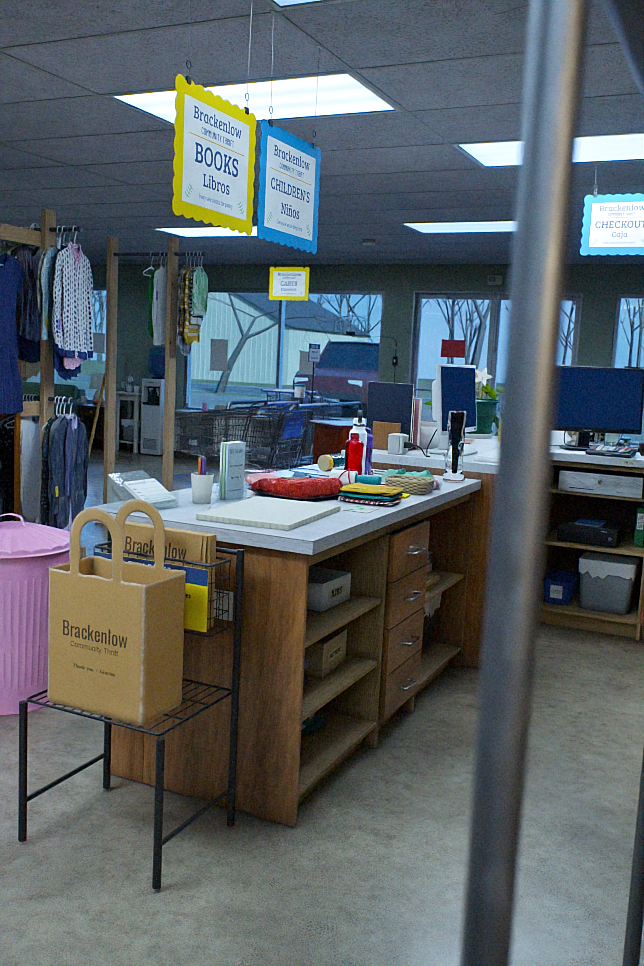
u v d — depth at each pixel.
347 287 10.654
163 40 3.273
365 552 3.100
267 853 2.468
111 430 7.028
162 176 5.818
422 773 2.994
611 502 5.246
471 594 4.016
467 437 5.254
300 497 3.112
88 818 2.607
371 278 10.514
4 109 4.349
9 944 2.046
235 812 2.680
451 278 10.105
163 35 3.221
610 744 3.301
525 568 0.410
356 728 3.084
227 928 2.139
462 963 0.445
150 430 11.625
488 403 5.221
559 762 3.129
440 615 4.061
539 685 3.879
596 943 2.151
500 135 4.383
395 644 3.171
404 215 6.896
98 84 3.858
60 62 3.587
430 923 2.195
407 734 3.301
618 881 2.417
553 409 0.406
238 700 2.534
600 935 2.182
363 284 10.564
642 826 1.425
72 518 5.779
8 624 3.243
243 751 2.649
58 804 2.678
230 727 2.545
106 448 7.013
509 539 0.410
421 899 2.292
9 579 3.213
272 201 3.052
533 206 0.391
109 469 7.054
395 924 2.185
